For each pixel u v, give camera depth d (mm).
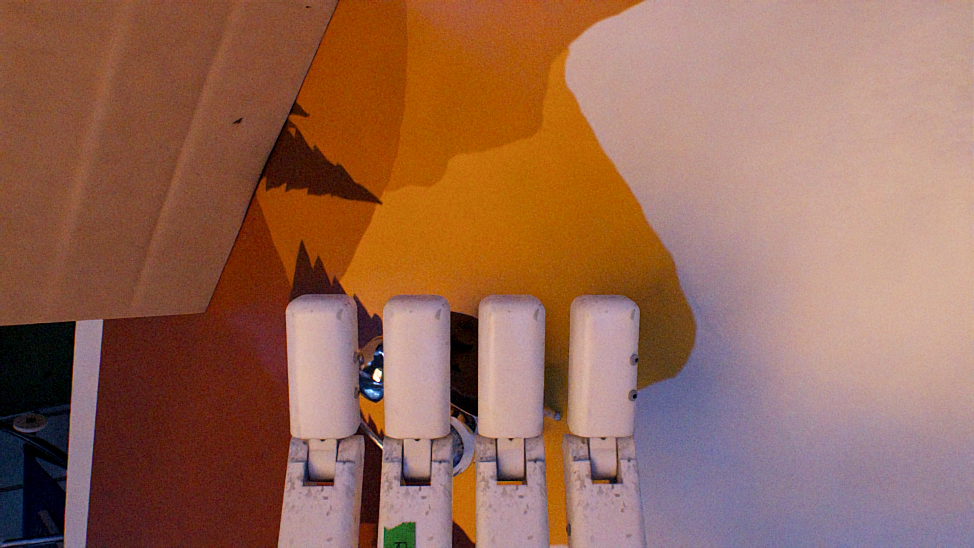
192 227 360
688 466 224
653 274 226
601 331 132
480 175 269
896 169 179
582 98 238
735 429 213
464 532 291
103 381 526
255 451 392
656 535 233
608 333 132
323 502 129
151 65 283
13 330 1418
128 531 521
